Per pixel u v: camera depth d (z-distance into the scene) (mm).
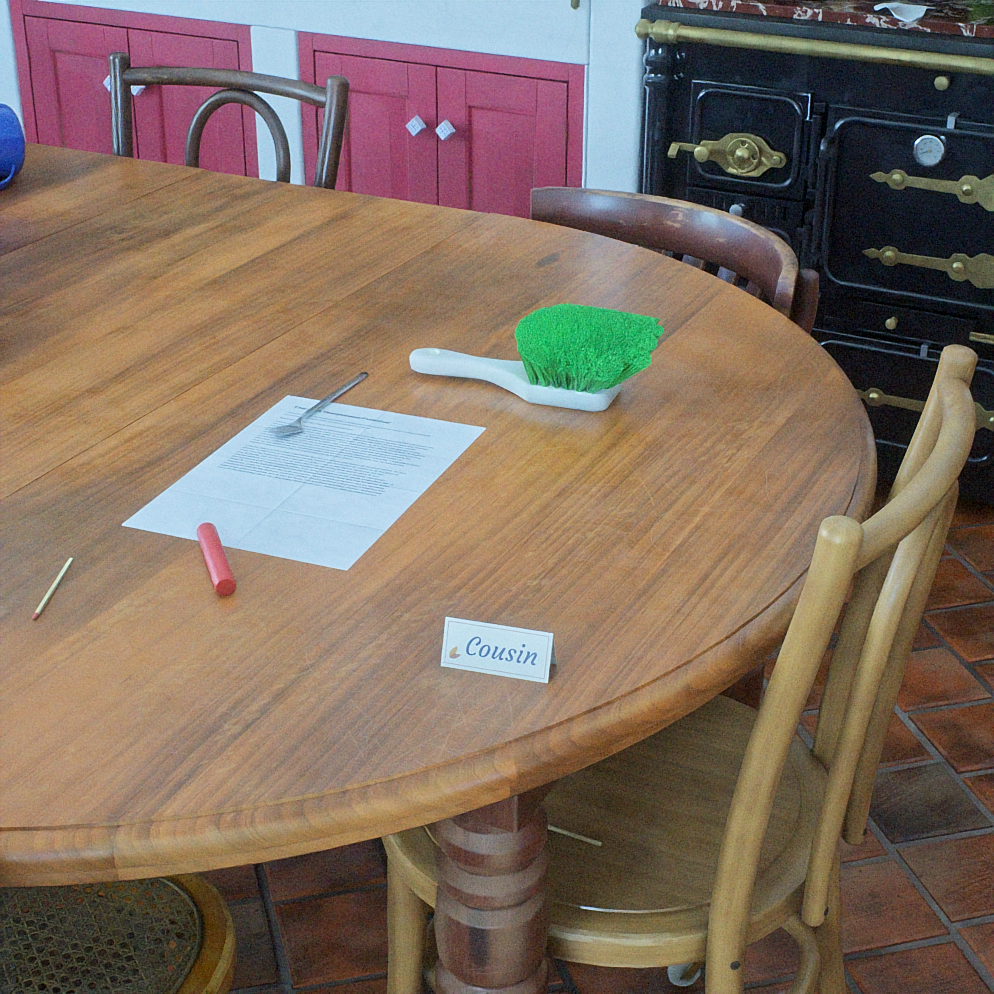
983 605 2853
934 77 2817
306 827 1103
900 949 2105
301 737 1169
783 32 2887
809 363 1770
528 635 1231
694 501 1488
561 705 1204
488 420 1641
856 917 2150
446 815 1156
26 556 1398
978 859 2253
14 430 1620
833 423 1635
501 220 2201
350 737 1169
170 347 1809
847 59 2800
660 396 1693
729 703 1749
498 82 3224
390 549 1409
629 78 3082
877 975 2058
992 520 3121
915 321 2985
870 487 1530
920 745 2485
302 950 2096
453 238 2135
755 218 3047
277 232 2157
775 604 1336
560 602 1333
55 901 1475
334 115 2357
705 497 1495
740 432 1617
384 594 1343
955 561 2978
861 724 1368
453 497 1494
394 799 1122
